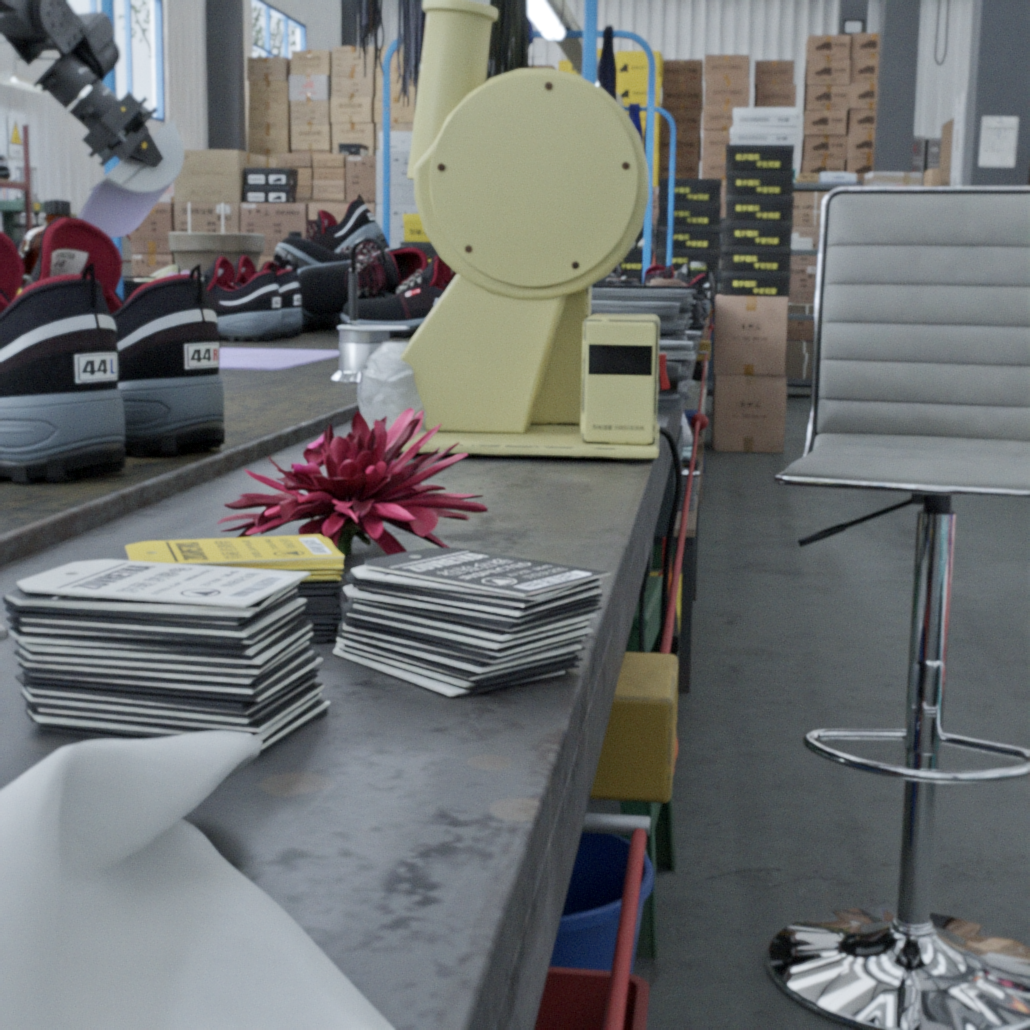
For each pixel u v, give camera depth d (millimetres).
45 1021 261
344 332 1889
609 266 1180
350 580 554
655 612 2148
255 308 2746
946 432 2014
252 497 759
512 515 894
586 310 1267
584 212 1168
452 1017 297
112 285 1212
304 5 19815
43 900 271
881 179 10671
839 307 2032
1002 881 2302
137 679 459
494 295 1194
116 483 998
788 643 3748
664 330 1673
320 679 536
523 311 1194
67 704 467
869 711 3180
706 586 4405
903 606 4180
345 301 3100
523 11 2927
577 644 591
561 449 1136
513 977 364
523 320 1195
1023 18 9380
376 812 407
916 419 2020
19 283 1074
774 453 7606
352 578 557
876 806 2617
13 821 285
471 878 364
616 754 750
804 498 6126
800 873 2322
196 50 15831
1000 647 3739
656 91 16184
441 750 460
